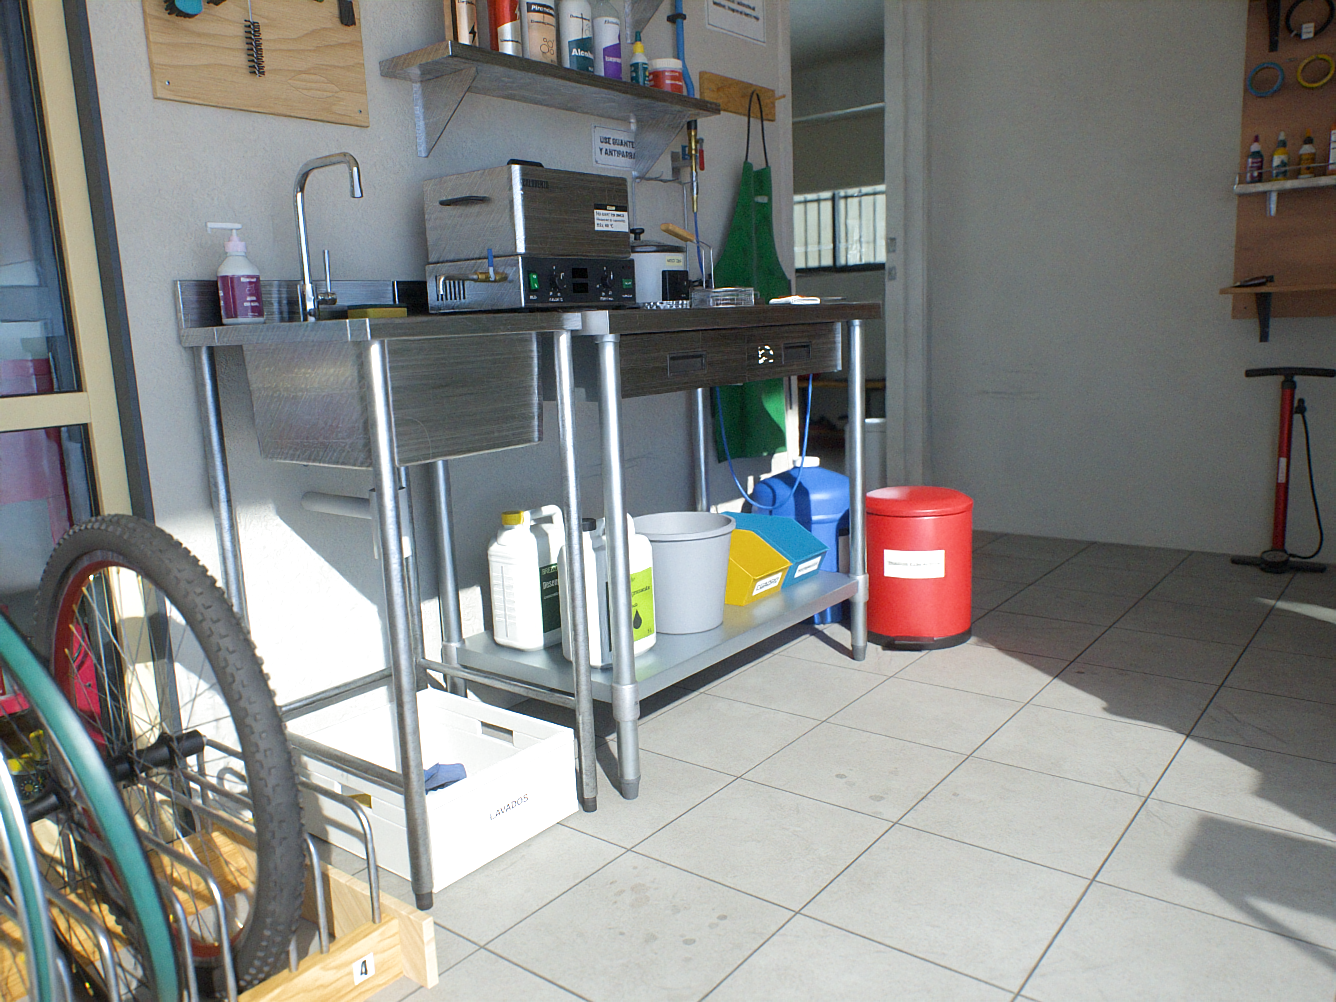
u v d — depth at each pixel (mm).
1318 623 2755
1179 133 3420
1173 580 3234
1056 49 3613
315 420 1567
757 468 3166
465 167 2183
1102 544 3751
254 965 1236
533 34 2150
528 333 1701
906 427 4136
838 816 1817
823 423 6655
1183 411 3551
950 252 3968
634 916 1539
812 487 2880
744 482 3115
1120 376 3659
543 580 2093
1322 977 1336
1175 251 3485
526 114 2308
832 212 6559
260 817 1162
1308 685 2325
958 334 4002
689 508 2904
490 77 2050
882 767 2003
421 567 2171
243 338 1599
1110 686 2371
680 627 2171
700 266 2754
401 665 1506
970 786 1908
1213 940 1422
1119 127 3529
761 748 2116
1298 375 3219
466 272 1954
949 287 3993
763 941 1465
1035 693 2349
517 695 2423
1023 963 1390
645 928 1508
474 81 2078
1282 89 3209
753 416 2958
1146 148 3488
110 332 1678
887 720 2231
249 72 1768
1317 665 2447
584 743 1844
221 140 1763
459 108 2159
